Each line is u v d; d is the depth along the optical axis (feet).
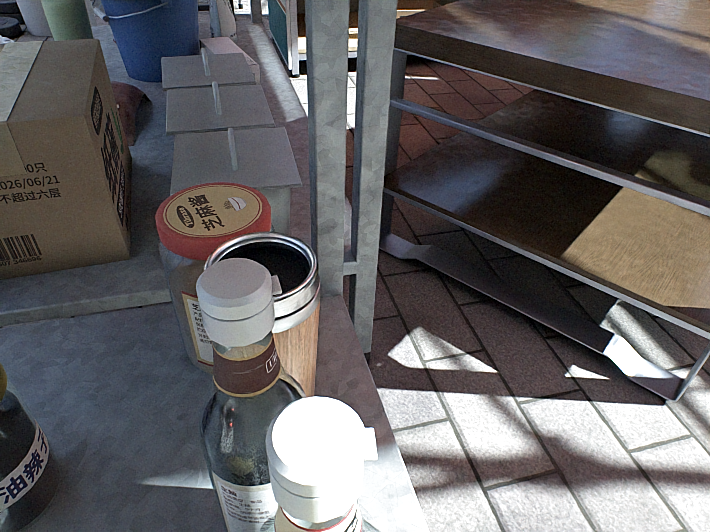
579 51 2.351
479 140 3.722
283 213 2.274
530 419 2.529
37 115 1.825
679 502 2.224
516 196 3.127
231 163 2.200
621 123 4.043
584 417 2.547
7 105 1.877
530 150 2.475
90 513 1.335
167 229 1.377
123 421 1.550
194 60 3.309
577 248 2.730
